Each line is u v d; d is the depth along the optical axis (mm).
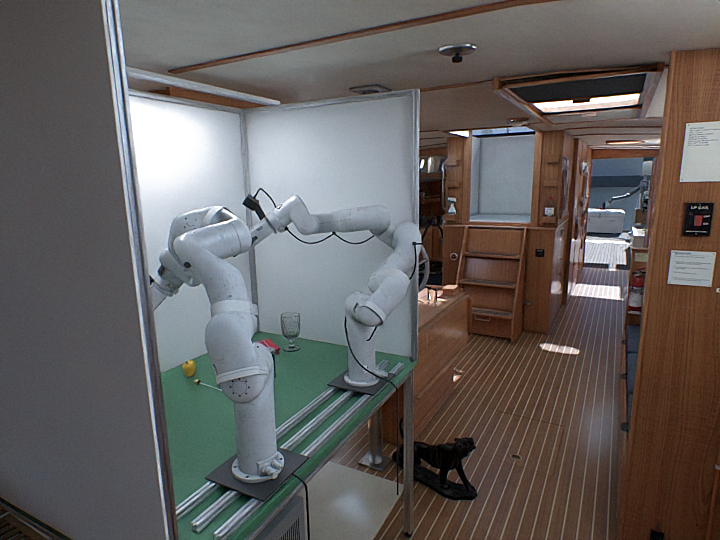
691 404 1642
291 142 1931
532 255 4409
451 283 4876
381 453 2478
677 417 1672
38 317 832
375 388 1523
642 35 1332
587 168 6356
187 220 1095
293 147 1931
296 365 1793
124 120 651
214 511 979
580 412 2990
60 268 768
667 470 1721
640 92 2105
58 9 648
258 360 998
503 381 3467
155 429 733
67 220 733
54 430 882
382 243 1818
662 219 1584
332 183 1874
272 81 1921
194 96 2099
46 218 760
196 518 957
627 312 3434
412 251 1534
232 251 1054
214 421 1384
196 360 1864
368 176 1792
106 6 611
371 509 1828
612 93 2138
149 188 1638
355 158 1804
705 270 1548
